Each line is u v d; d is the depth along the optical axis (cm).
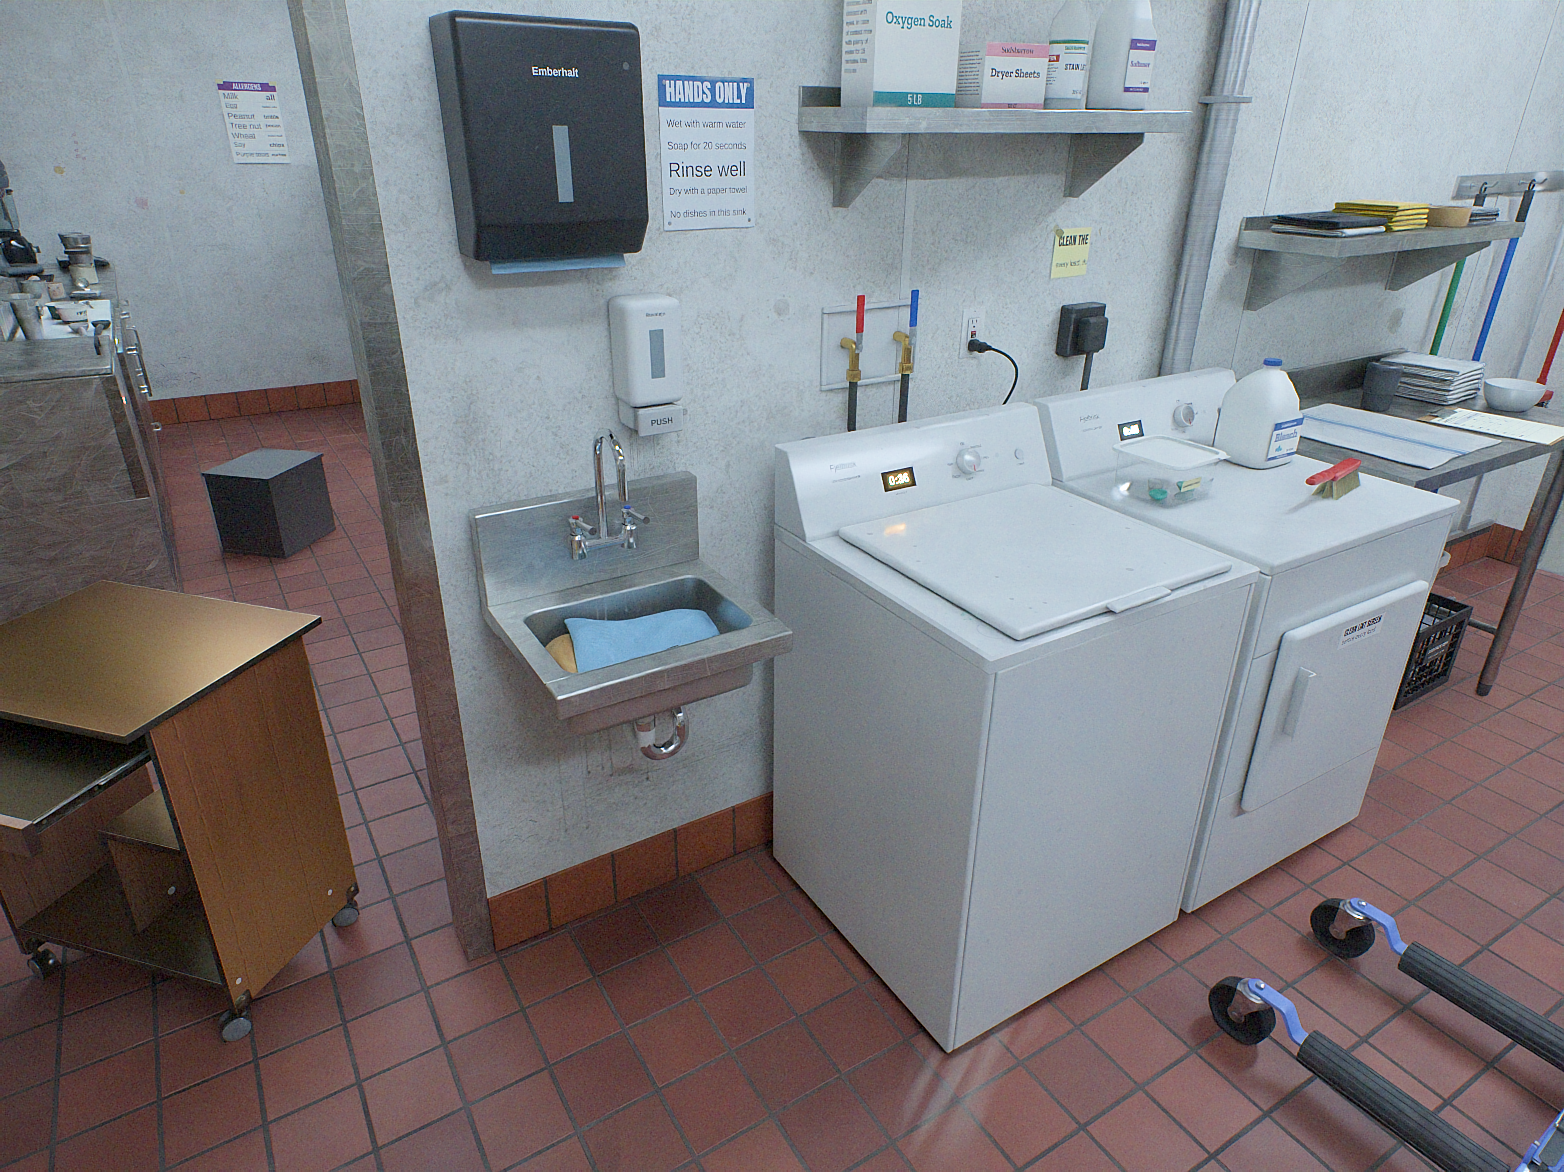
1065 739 174.6
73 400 310.4
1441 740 298.4
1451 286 321.8
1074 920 200.2
